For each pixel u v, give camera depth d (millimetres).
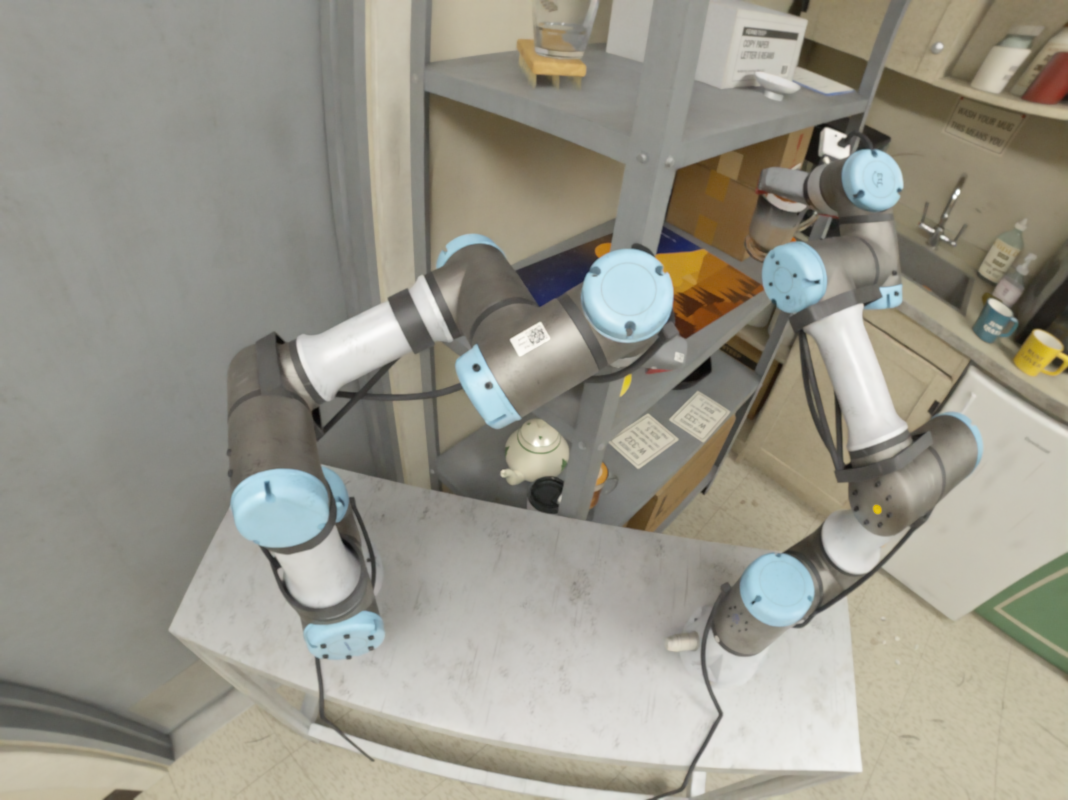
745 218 1126
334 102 674
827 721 649
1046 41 1157
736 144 606
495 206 980
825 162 554
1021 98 1106
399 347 470
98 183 514
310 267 847
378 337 460
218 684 1222
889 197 463
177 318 705
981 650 1496
